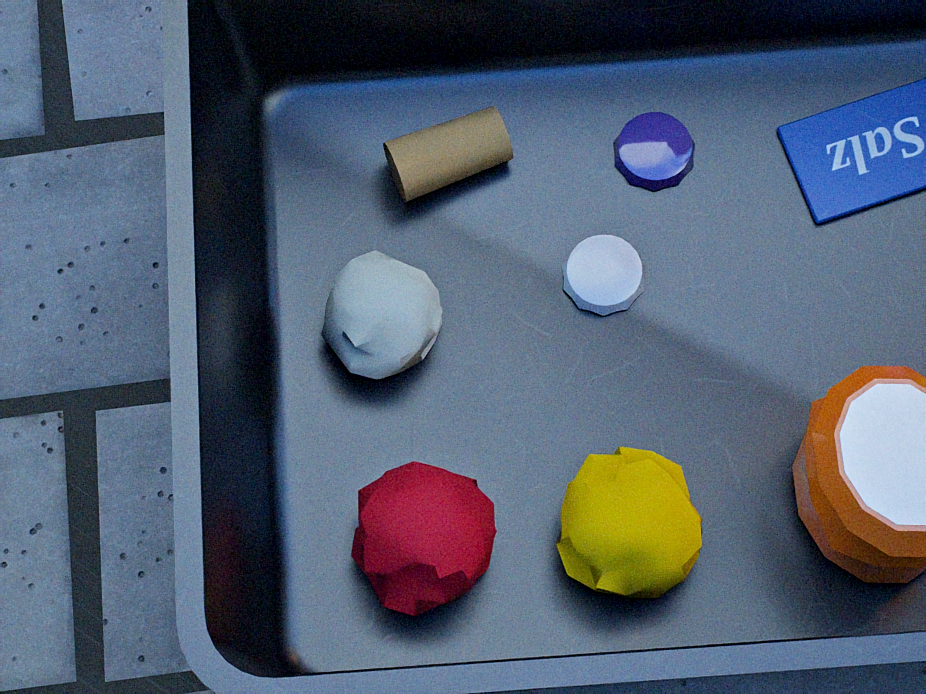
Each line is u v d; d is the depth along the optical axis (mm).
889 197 693
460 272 692
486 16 684
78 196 710
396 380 681
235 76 676
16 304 698
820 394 676
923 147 698
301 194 703
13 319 697
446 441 674
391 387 681
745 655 544
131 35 729
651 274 690
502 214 699
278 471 671
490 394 679
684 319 685
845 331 682
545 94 712
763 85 711
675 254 692
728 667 543
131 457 681
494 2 676
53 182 712
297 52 699
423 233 697
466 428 676
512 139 707
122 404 688
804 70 712
